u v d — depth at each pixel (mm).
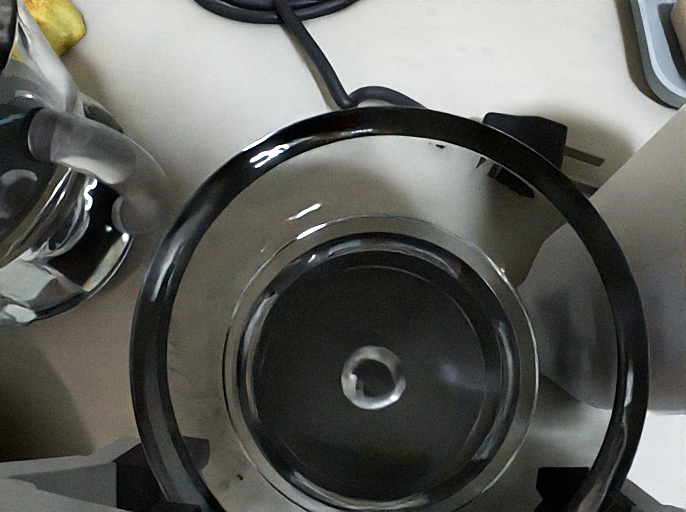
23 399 155
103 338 162
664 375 104
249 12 199
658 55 198
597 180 182
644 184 98
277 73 195
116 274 169
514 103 192
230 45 200
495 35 203
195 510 53
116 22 205
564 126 173
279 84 193
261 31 202
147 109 190
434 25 204
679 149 86
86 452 151
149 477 80
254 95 192
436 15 206
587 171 183
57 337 162
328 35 201
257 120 188
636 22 199
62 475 72
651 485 148
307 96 192
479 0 209
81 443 151
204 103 191
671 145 90
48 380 157
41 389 156
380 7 207
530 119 173
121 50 200
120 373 159
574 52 201
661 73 180
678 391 105
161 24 204
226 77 195
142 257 171
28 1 179
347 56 198
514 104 192
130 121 188
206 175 181
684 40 189
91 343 162
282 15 188
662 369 103
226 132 187
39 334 162
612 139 188
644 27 188
